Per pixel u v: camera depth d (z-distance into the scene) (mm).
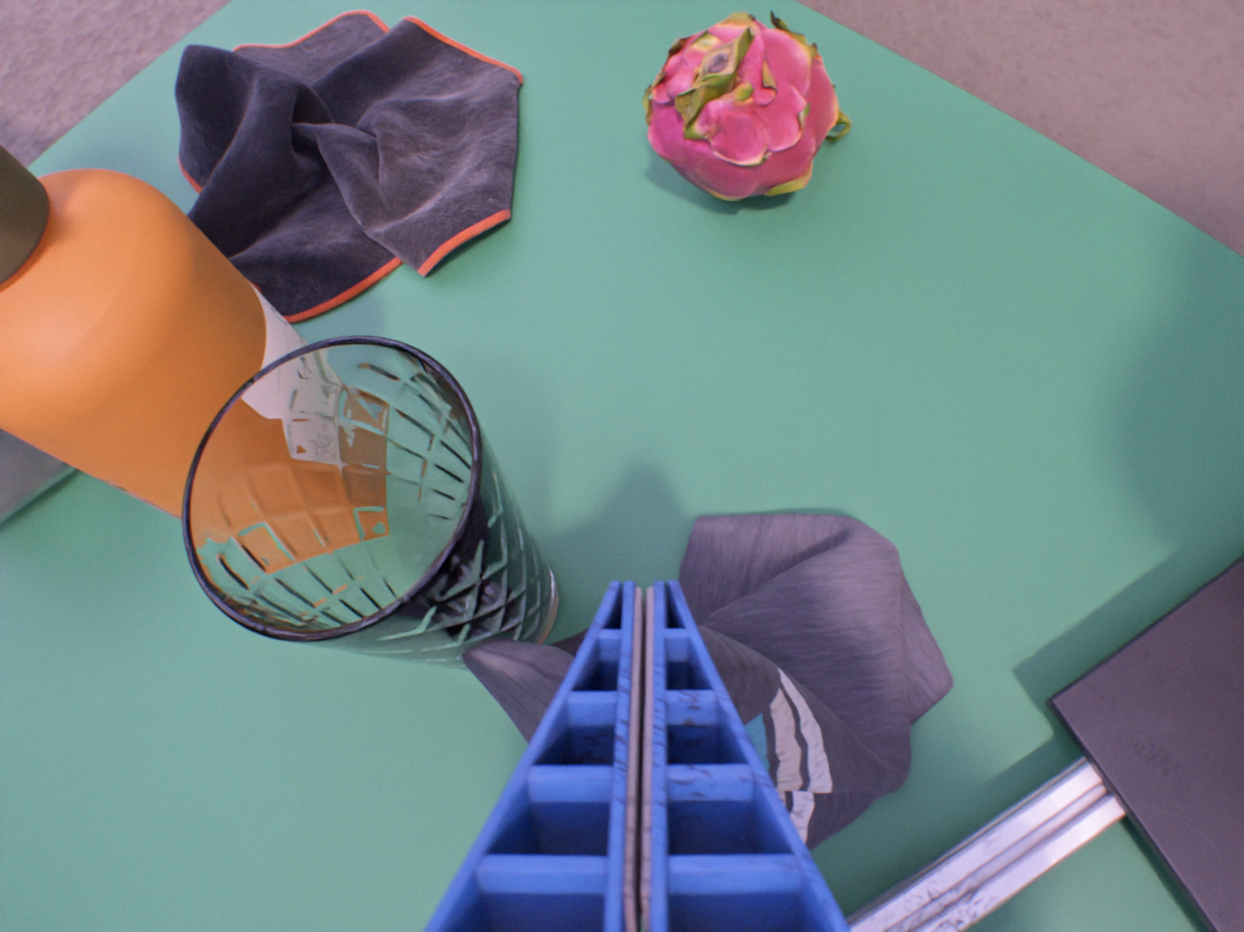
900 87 399
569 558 330
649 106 352
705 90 289
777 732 216
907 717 280
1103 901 259
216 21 499
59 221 194
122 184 210
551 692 166
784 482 330
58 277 190
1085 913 258
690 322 363
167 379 215
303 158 413
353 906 290
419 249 380
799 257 369
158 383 213
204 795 313
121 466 231
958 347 342
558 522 337
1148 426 318
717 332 360
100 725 330
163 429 225
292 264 389
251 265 387
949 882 251
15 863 311
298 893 295
